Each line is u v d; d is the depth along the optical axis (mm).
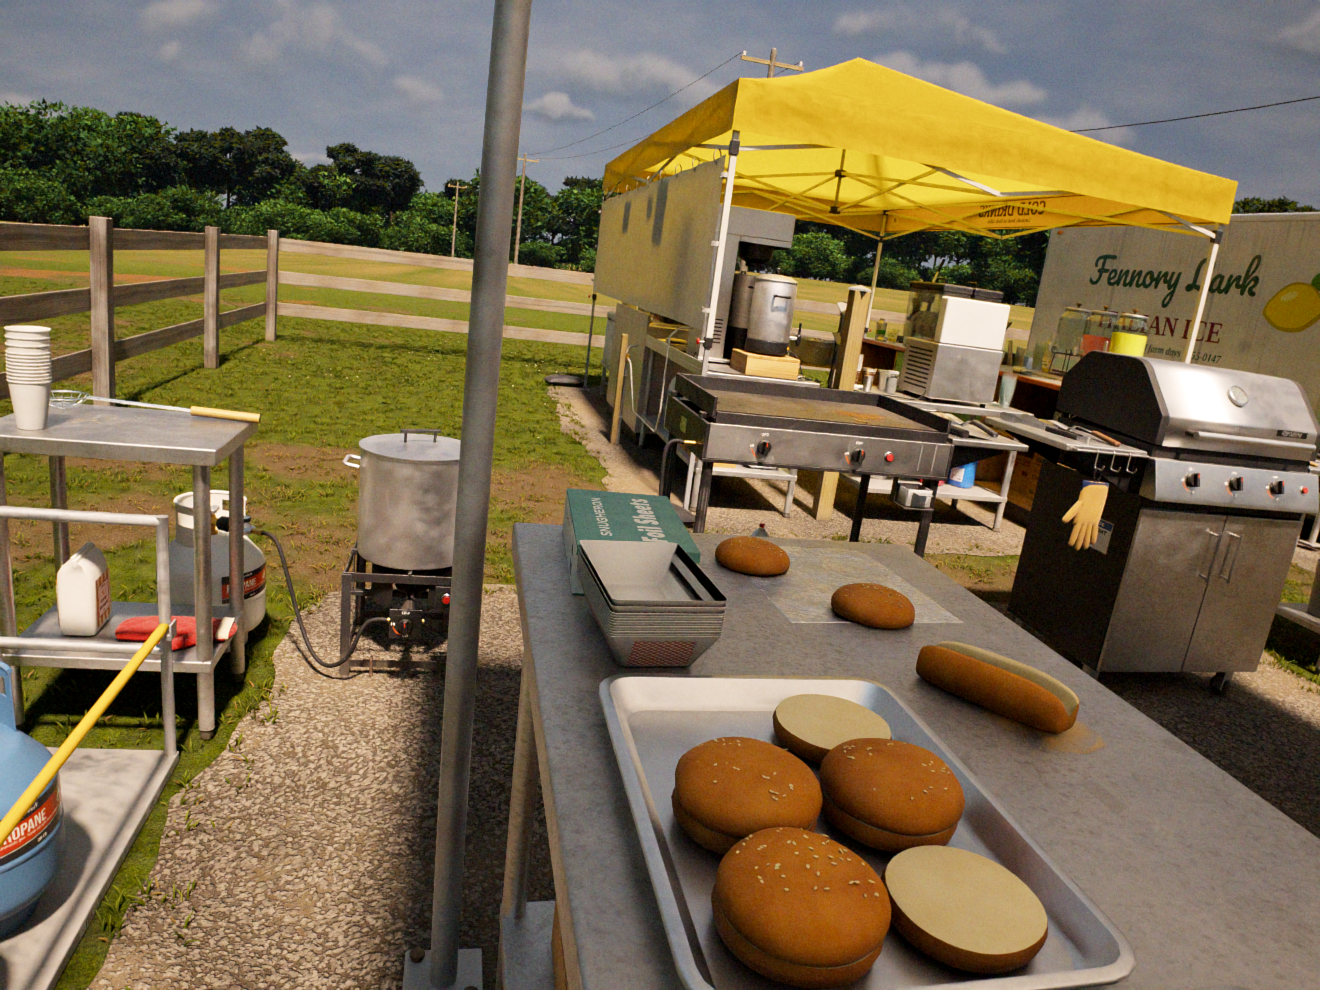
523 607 934
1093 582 2963
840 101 4190
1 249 3973
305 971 1478
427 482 2447
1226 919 541
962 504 5820
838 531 4762
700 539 1226
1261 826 656
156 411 2201
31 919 1456
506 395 7904
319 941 1549
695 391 2678
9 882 1350
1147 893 561
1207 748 2727
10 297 4099
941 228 7937
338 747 2165
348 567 2520
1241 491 2795
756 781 552
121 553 3195
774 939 438
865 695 773
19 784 1366
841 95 4683
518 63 1117
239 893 1634
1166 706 3013
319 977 1470
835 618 991
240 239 8244
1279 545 2927
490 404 1232
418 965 1525
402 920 1629
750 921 446
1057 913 518
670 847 553
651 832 530
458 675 1329
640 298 6120
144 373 6822
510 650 2833
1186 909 548
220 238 7581
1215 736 2819
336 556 3460
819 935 436
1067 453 3157
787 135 4185
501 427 6347
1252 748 2760
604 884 515
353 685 2478
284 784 1987
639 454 6087
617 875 524
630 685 729
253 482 4299
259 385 6905
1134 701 3025
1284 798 2461
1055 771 708
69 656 1990
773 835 501
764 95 4112
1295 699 3202
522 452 5697
